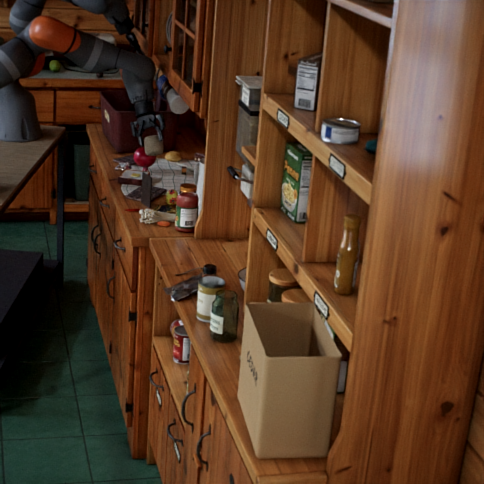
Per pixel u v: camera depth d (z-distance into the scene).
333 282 2.278
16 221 6.008
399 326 2.017
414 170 1.894
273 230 2.575
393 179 1.891
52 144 4.574
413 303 2.005
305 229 2.359
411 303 2.004
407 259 1.963
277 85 2.626
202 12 3.189
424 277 1.988
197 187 3.587
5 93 4.492
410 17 1.778
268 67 2.602
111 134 4.388
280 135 2.680
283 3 2.548
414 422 2.118
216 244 3.364
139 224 3.491
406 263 1.966
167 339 3.480
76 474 3.592
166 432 3.277
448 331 2.052
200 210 3.590
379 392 2.066
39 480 3.536
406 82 1.823
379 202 1.901
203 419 2.655
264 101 2.616
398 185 1.898
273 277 2.700
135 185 3.900
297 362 2.083
